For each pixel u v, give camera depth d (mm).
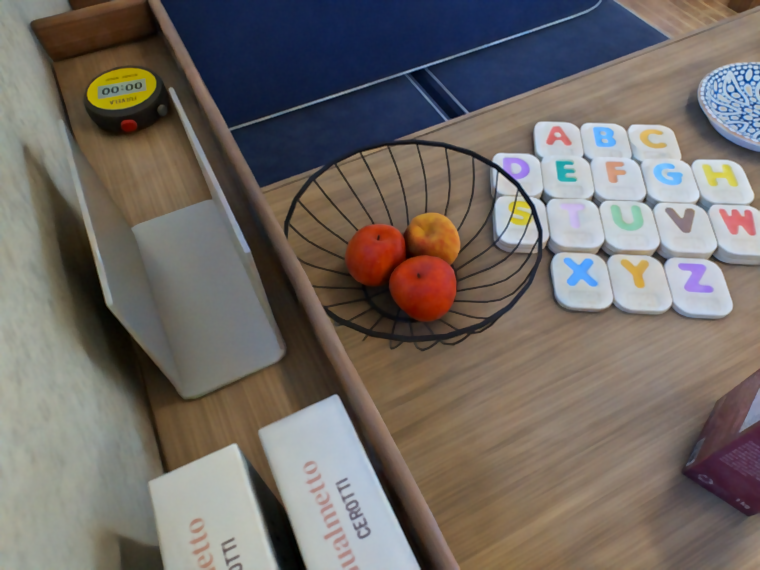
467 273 661
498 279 655
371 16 1143
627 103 837
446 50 1279
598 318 622
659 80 866
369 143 1161
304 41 1117
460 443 543
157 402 296
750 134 783
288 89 1162
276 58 1114
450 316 627
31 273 213
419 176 757
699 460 494
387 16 1159
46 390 181
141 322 260
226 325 318
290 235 700
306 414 186
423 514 228
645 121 812
